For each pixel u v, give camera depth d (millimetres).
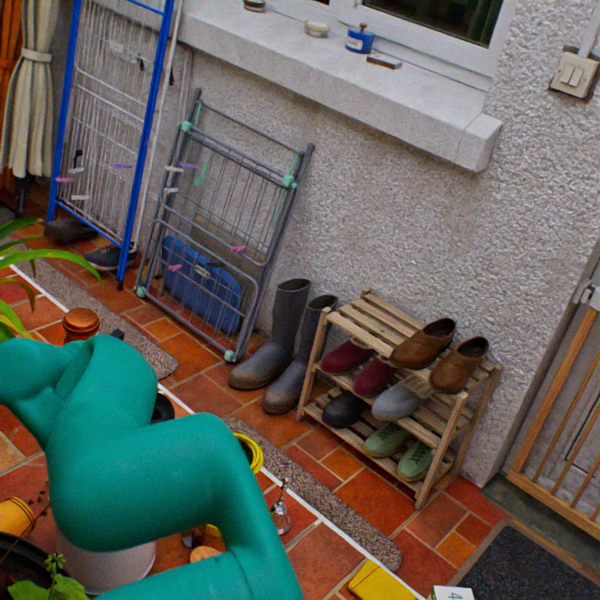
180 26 2520
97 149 2923
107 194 2935
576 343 2041
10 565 993
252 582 470
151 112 2621
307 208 2495
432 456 2283
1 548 998
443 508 2271
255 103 2503
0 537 1003
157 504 510
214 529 1259
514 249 2036
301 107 2376
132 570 1126
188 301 2919
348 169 2329
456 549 2143
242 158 2535
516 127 1923
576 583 2110
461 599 1117
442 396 2321
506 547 2175
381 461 2295
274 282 2718
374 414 2167
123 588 473
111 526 503
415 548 2118
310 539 1300
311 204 2478
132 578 1136
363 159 2278
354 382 2249
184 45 2619
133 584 477
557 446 2304
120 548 520
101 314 2779
